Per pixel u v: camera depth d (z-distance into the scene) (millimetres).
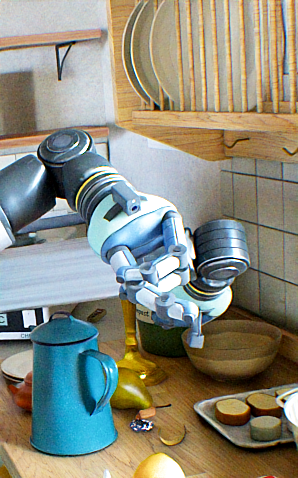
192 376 1669
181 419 1473
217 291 1073
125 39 1646
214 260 986
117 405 1522
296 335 1718
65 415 1364
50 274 1035
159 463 1141
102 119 2586
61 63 2445
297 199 1611
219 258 981
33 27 2471
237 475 1253
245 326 1702
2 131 2527
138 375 1536
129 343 1666
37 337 1364
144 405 1514
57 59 2476
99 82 2555
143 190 2392
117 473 1302
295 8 1526
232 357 1548
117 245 805
